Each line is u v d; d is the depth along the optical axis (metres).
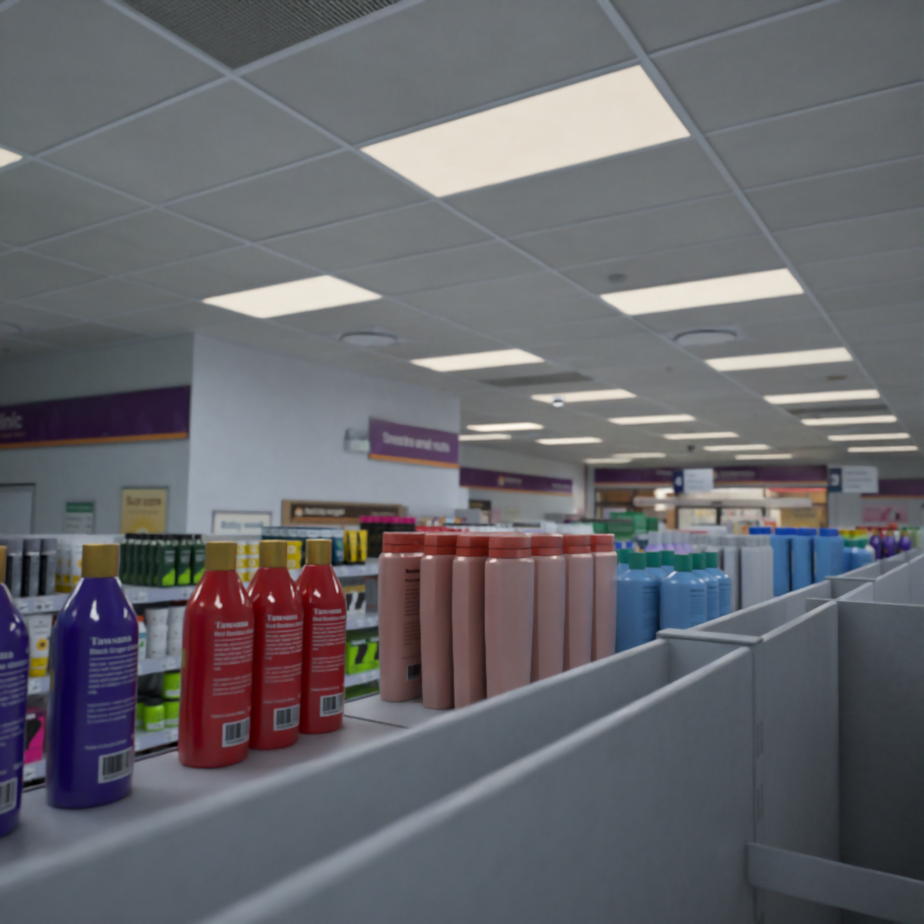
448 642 0.911
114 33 2.455
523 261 4.555
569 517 18.899
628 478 20.383
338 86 2.732
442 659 0.907
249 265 4.722
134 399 6.764
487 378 8.382
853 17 2.309
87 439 7.094
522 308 5.572
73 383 7.300
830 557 2.323
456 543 0.932
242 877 0.278
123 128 3.059
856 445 14.670
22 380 7.770
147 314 5.943
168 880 0.252
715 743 0.536
